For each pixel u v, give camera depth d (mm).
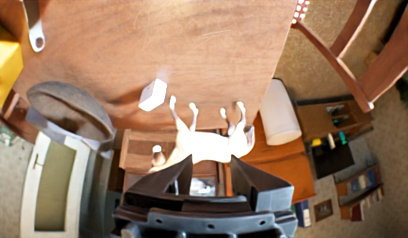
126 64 222
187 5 154
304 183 1054
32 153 791
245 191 74
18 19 96
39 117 655
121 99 302
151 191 57
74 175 1349
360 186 1041
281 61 1213
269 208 56
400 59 130
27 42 138
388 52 160
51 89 167
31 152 860
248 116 381
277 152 1287
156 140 780
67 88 198
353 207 929
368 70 224
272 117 1181
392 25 664
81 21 146
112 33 173
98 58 205
